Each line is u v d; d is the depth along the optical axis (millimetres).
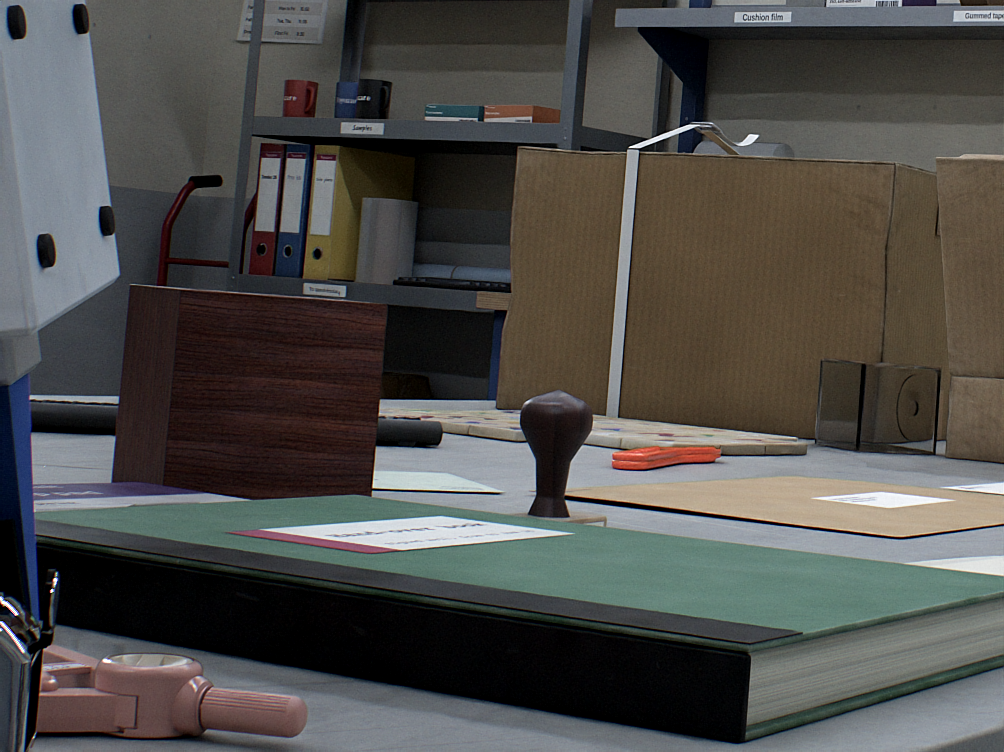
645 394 2092
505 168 5398
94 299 5560
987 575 762
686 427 1903
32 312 376
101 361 5582
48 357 5431
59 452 1271
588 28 4882
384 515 815
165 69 5762
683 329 2086
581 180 2145
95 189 433
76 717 504
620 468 1480
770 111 5055
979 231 1849
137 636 647
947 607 678
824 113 4987
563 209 2148
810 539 1101
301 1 5783
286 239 5238
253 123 5291
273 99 5792
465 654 597
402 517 813
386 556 690
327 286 5117
